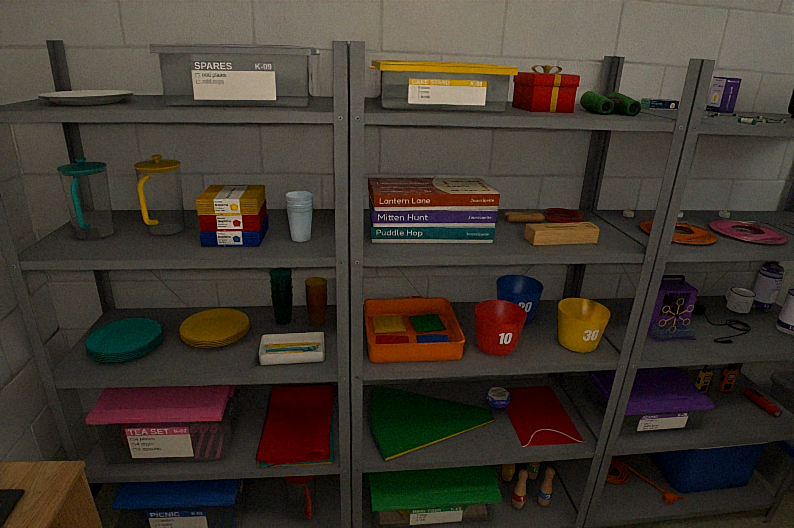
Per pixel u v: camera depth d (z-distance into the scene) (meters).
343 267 1.341
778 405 1.974
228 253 1.331
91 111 1.122
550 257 1.399
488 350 1.593
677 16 1.617
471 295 1.956
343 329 1.416
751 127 1.307
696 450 1.921
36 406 1.665
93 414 1.515
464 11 1.548
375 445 1.727
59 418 1.437
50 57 1.428
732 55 1.687
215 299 1.848
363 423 1.829
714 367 2.247
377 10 1.521
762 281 1.899
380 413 1.858
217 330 1.638
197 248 1.357
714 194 1.894
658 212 1.375
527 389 2.045
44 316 1.729
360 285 1.367
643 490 2.032
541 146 1.748
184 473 1.575
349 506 1.698
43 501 1.192
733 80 1.601
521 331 1.595
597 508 1.946
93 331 1.561
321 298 1.892
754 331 1.782
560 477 2.098
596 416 1.898
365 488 2.014
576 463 2.169
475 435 1.787
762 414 1.920
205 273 1.803
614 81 1.641
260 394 1.962
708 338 1.728
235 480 1.771
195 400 1.598
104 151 1.598
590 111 1.435
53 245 1.345
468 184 1.505
